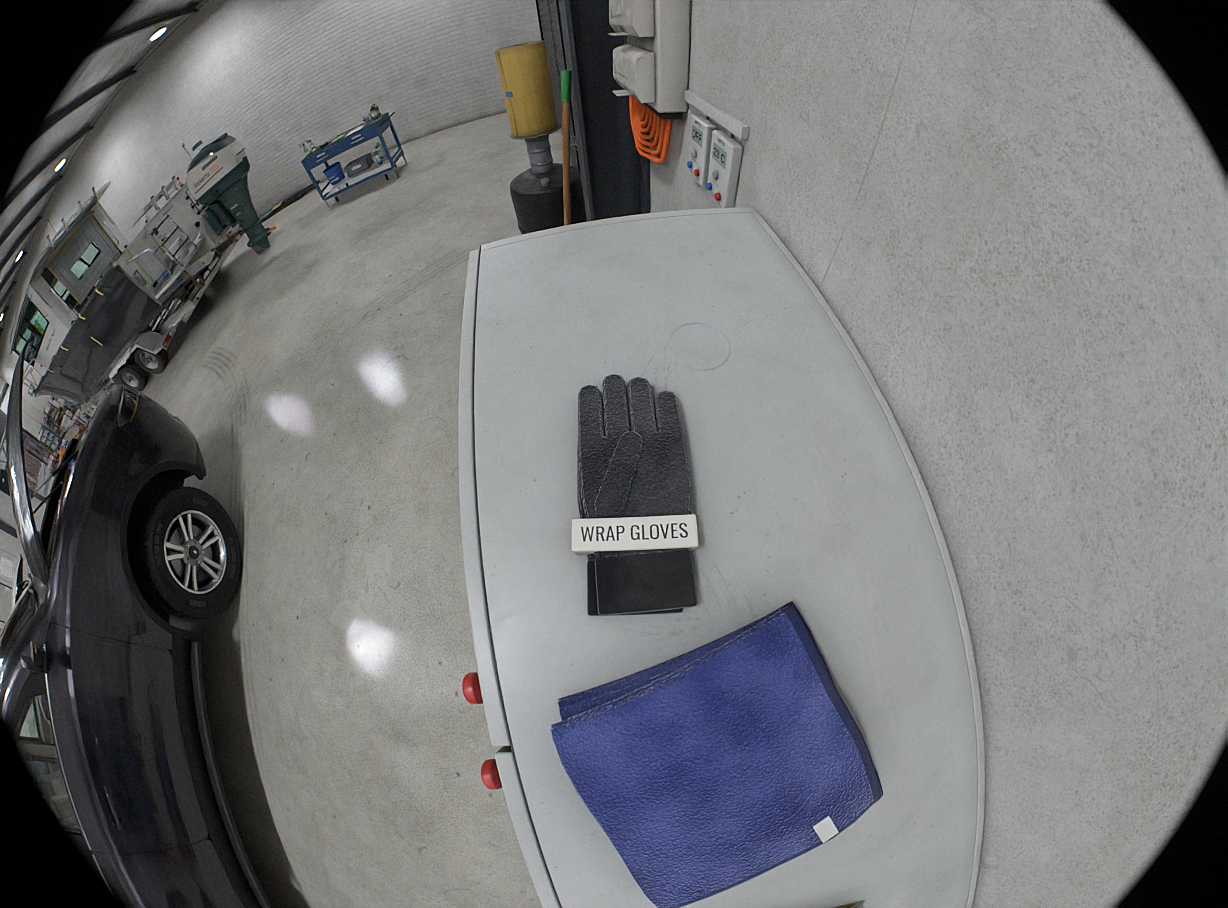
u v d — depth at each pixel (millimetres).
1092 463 122
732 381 364
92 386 1842
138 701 488
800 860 176
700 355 379
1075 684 111
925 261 245
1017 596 195
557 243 474
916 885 128
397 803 1109
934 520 293
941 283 236
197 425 2141
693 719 211
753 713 211
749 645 229
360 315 2380
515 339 401
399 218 3003
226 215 2297
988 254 175
